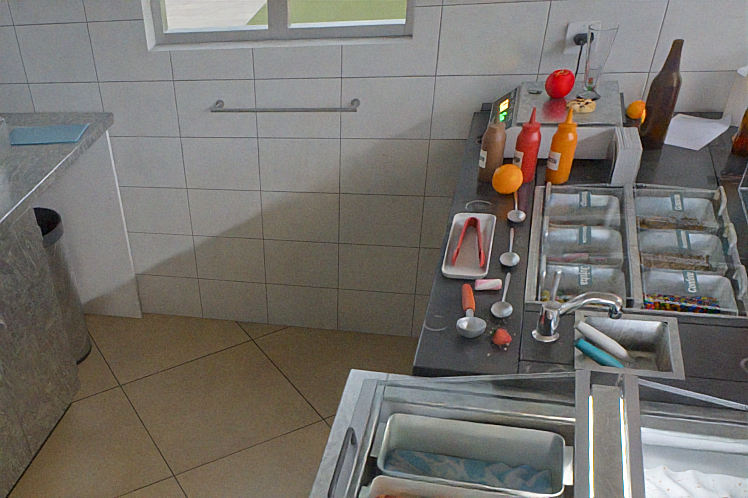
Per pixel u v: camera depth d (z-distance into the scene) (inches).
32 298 101.96
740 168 78.29
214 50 104.01
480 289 68.49
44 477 111.14
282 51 101.14
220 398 118.91
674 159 81.44
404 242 113.32
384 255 115.80
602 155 82.37
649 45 87.30
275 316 130.14
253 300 129.46
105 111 115.43
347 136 105.72
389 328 124.11
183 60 106.34
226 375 122.89
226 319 134.10
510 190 79.46
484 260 71.91
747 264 66.34
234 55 103.56
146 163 118.96
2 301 95.65
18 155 106.59
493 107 92.09
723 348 58.97
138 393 122.48
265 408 115.81
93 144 117.75
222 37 105.34
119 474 109.53
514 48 91.99
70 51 110.98
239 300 130.44
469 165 86.62
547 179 81.12
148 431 115.51
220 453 109.97
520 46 91.64
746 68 83.89
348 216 113.55
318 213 114.85
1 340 96.72
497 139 79.84
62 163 103.20
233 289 129.33
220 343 129.42
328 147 107.64
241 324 132.67
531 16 89.25
